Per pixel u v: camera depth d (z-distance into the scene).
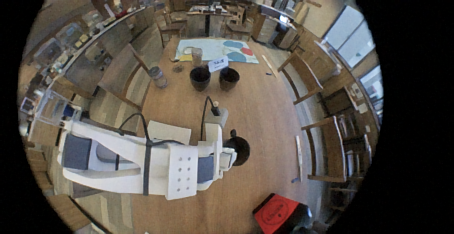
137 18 1.999
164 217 0.139
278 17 1.448
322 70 0.875
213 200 0.177
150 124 0.279
